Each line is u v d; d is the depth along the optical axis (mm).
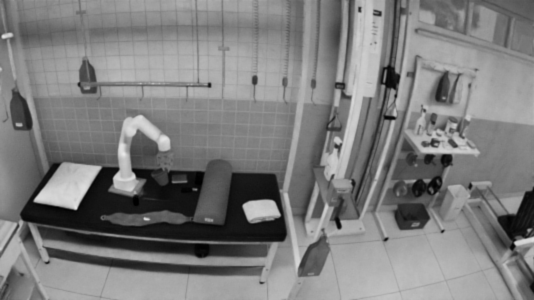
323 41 1974
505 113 1637
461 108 1821
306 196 2617
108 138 2708
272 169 2554
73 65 2449
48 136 2818
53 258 2538
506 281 1215
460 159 2035
